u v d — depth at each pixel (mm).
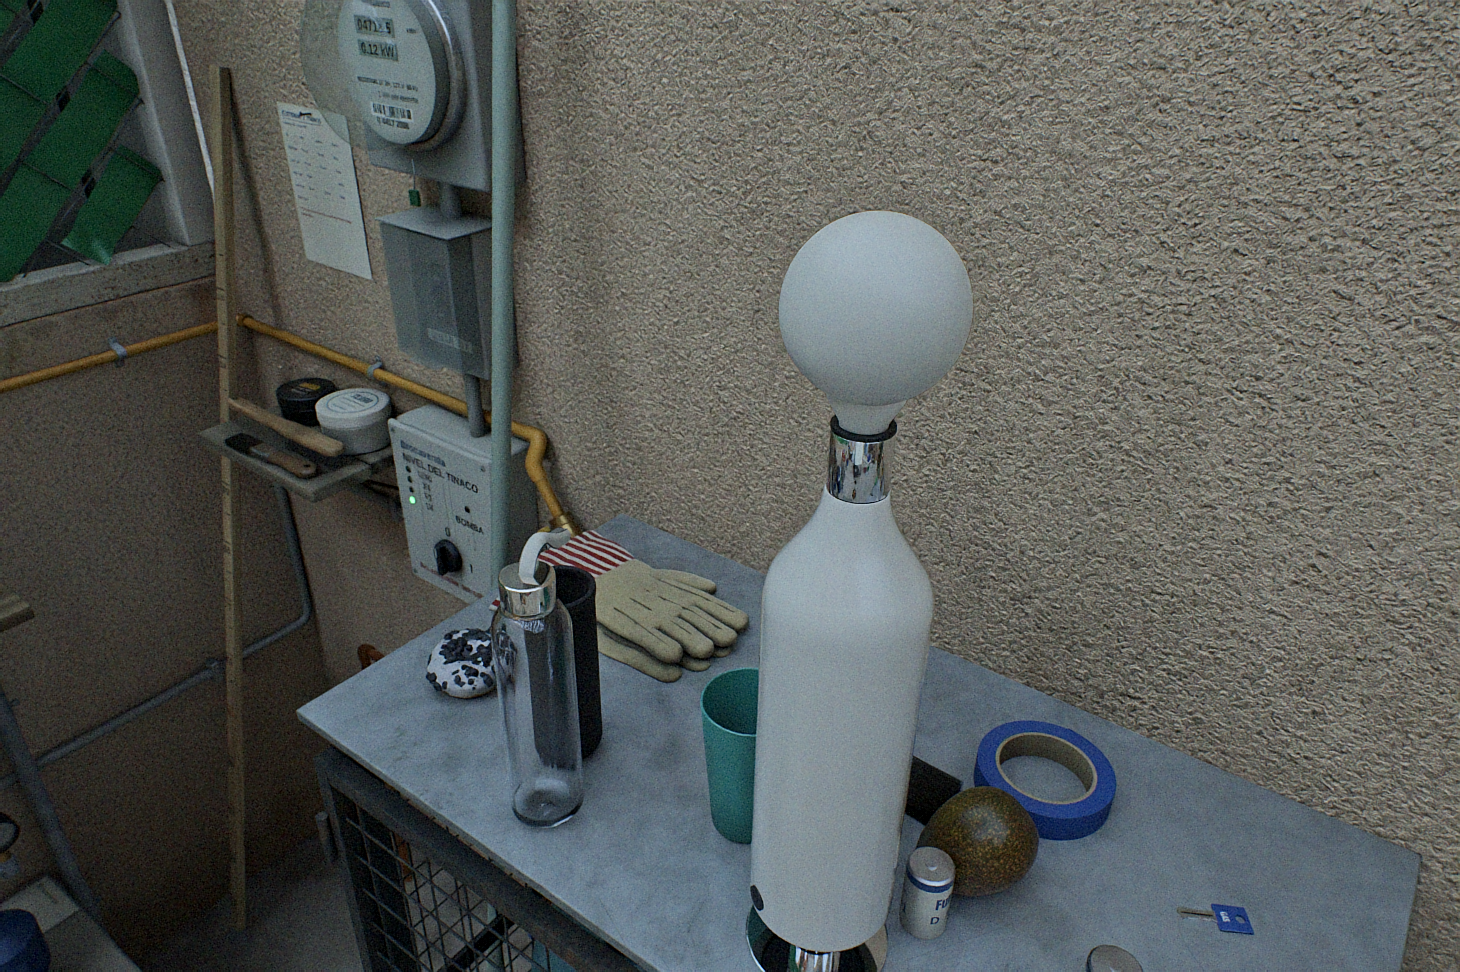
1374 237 676
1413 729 786
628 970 773
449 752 898
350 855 1013
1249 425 769
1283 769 863
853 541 547
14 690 1533
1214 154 713
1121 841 825
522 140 1106
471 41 1016
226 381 1522
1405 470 719
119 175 1455
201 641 1757
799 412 1025
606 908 762
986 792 753
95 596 1585
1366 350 704
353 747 902
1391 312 687
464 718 936
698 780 874
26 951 1423
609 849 809
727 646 1016
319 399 1481
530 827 827
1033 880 790
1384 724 798
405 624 1719
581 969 788
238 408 1463
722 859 802
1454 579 728
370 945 1080
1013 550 937
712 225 999
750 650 1027
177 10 1408
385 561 1675
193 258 1548
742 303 1015
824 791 604
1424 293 672
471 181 1093
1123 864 805
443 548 1374
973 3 770
